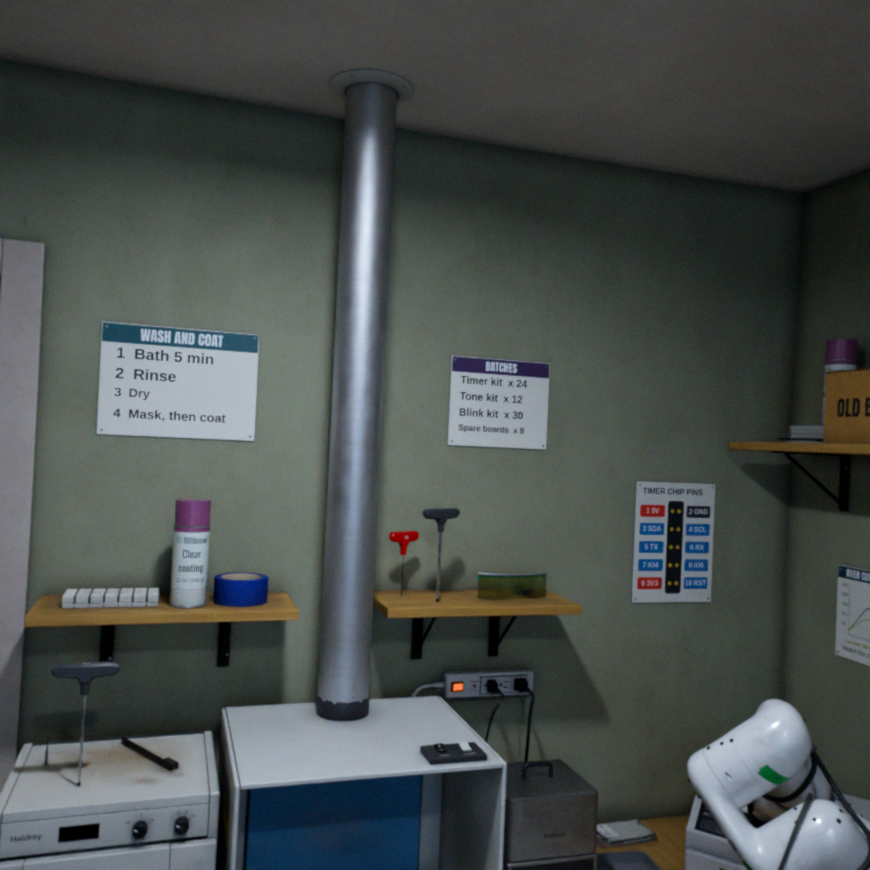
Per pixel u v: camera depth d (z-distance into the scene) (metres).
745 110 1.620
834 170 1.933
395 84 1.548
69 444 1.592
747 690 2.064
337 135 1.746
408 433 1.796
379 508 1.777
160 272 1.640
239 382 1.684
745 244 2.056
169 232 1.645
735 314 2.049
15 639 1.551
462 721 1.561
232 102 1.681
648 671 1.979
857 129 1.693
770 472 2.082
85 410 1.600
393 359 1.785
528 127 1.748
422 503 1.806
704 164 1.925
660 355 1.986
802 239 2.100
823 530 1.985
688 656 2.012
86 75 1.599
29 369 1.556
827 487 1.980
